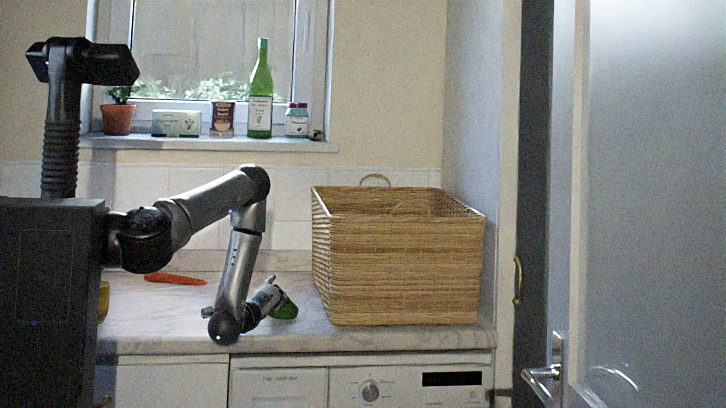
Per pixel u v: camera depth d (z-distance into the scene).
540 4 2.090
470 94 2.332
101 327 1.908
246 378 1.916
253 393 1.916
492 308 2.045
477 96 2.263
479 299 2.154
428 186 2.602
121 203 2.447
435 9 2.655
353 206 2.512
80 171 2.434
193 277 2.390
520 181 2.049
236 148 2.497
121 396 1.860
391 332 1.953
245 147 2.501
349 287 1.983
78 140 1.631
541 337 2.029
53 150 1.600
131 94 2.562
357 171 2.569
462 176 2.371
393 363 1.977
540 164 2.060
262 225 1.854
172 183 2.475
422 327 1.999
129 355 1.887
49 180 1.596
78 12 2.473
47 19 2.457
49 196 1.595
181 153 2.493
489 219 2.104
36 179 2.412
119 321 1.957
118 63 1.625
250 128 2.579
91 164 2.441
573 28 1.408
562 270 1.405
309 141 2.564
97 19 2.656
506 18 2.073
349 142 2.579
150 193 2.462
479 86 2.250
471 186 2.277
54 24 2.459
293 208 2.528
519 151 2.054
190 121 2.543
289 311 2.006
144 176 2.463
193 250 2.461
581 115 1.393
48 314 1.417
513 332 2.018
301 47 2.733
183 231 1.658
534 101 2.069
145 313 2.028
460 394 1.995
